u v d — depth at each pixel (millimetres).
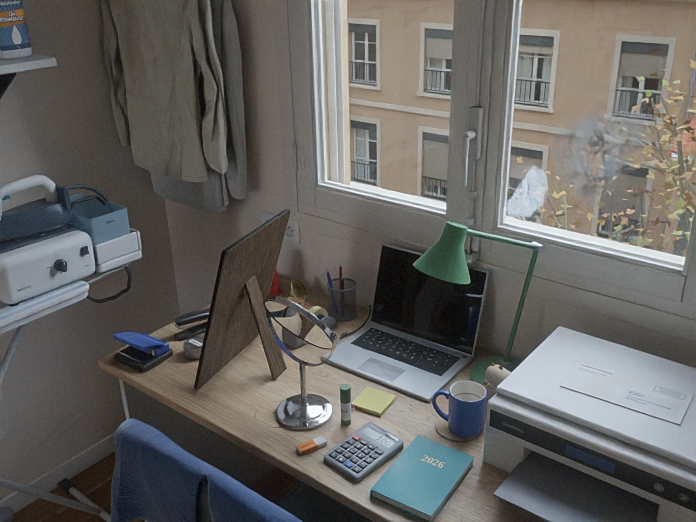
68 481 2456
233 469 2352
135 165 2413
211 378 1742
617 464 1245
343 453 1458
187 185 2305
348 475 1410
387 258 1903
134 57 2151
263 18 1961
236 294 1646
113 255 1941
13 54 1873
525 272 1714
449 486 1358
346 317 1999
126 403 1923
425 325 1855
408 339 1868
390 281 1905
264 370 1769
